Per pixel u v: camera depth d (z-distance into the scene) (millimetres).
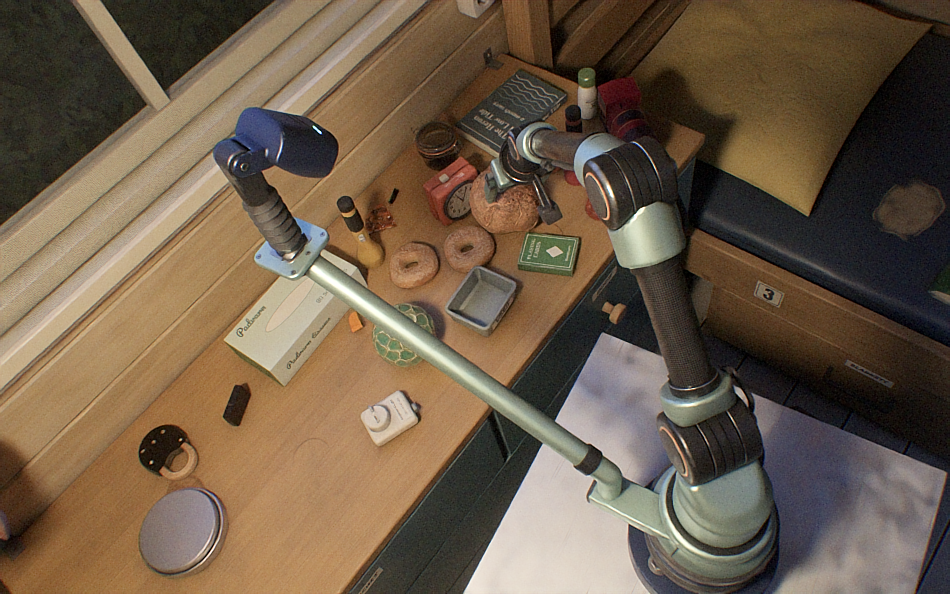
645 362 1043
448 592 1387
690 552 726
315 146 631
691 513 685
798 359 1685
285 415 1123
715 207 1602
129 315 1064
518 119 1351
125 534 1063
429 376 1116
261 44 1062
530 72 1440
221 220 1116
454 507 1171
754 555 722
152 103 894
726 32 1671
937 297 1395
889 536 869
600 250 1185
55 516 1099
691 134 1283
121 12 810
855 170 1588
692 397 631
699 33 1694
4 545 1083
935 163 1565
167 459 1101
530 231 1231
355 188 1334
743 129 1556
